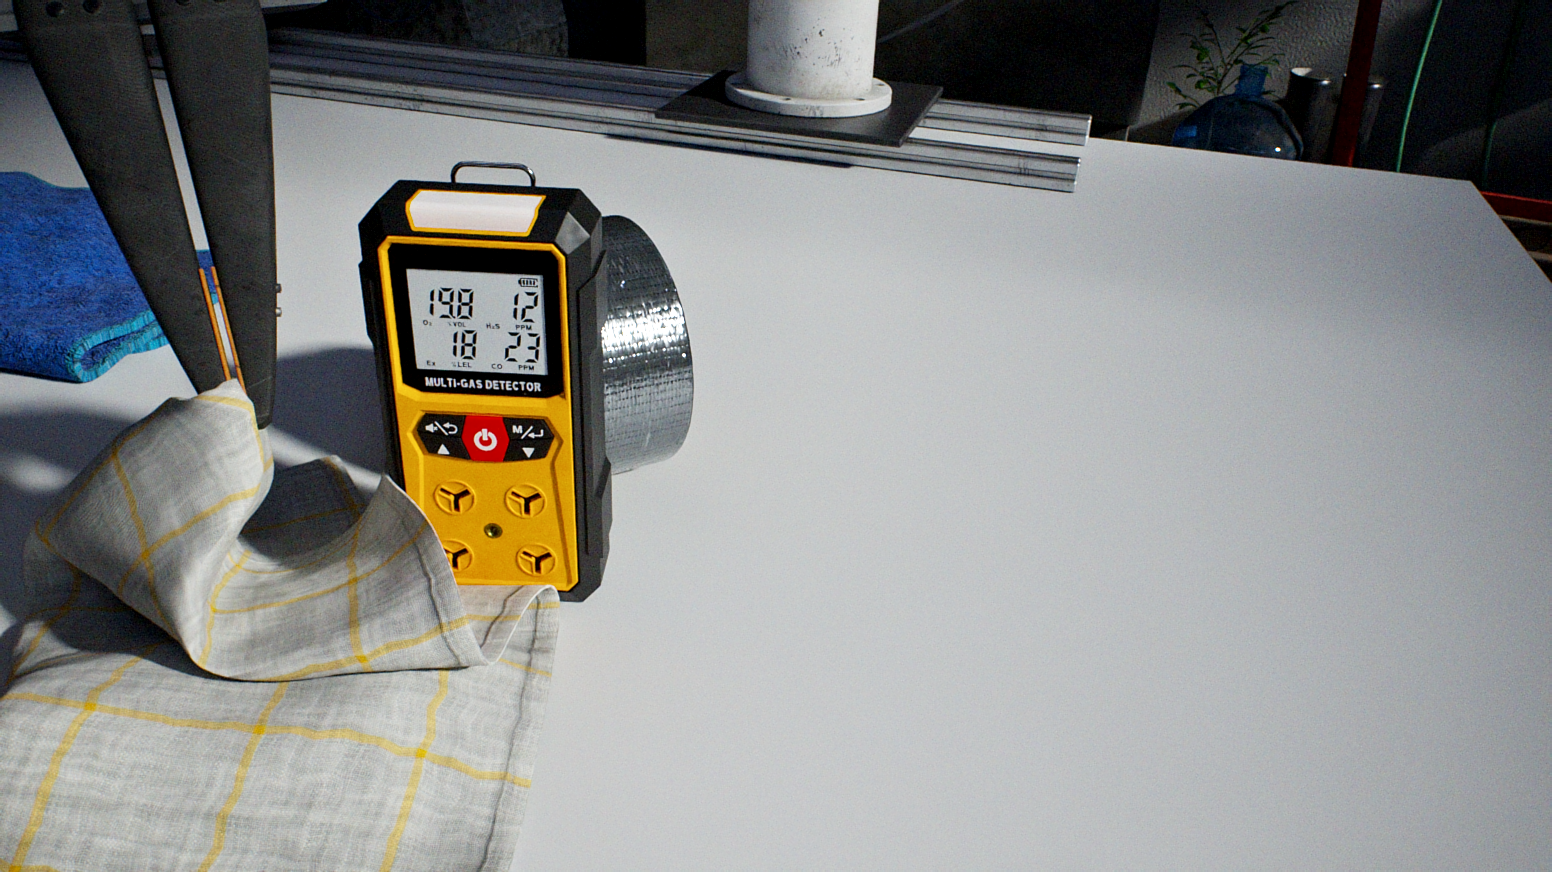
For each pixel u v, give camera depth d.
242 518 0.328
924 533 0.433
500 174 0.792
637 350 0.405
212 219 0.341
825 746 0.335
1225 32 3.301
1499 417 0.539
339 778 0.297
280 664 0.312
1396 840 0.314
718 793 0.318
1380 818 0.321
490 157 0.825
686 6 3.067
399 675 0.322
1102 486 0.469
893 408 0.519
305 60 1.062
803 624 0.383
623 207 0.743
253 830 0.288
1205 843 0.310
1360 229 0.773
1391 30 3.191
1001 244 0.715
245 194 0.344
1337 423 0.527
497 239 0.325
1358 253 0.731
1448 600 0.411
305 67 0.949
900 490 0.459
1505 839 0.316
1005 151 0.826
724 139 0.866
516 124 0.905
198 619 0.313
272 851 0.286
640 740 0.334
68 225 0.589
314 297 0.597
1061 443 0.498
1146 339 0.599
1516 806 0.327
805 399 0.523
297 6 0.388
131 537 0.331
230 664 0.314
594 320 0.339
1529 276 0.708
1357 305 0.654
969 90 2.971
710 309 0.607
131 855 0.282
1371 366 0.582
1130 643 0.382
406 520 0.354
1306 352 0.594
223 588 0.355
